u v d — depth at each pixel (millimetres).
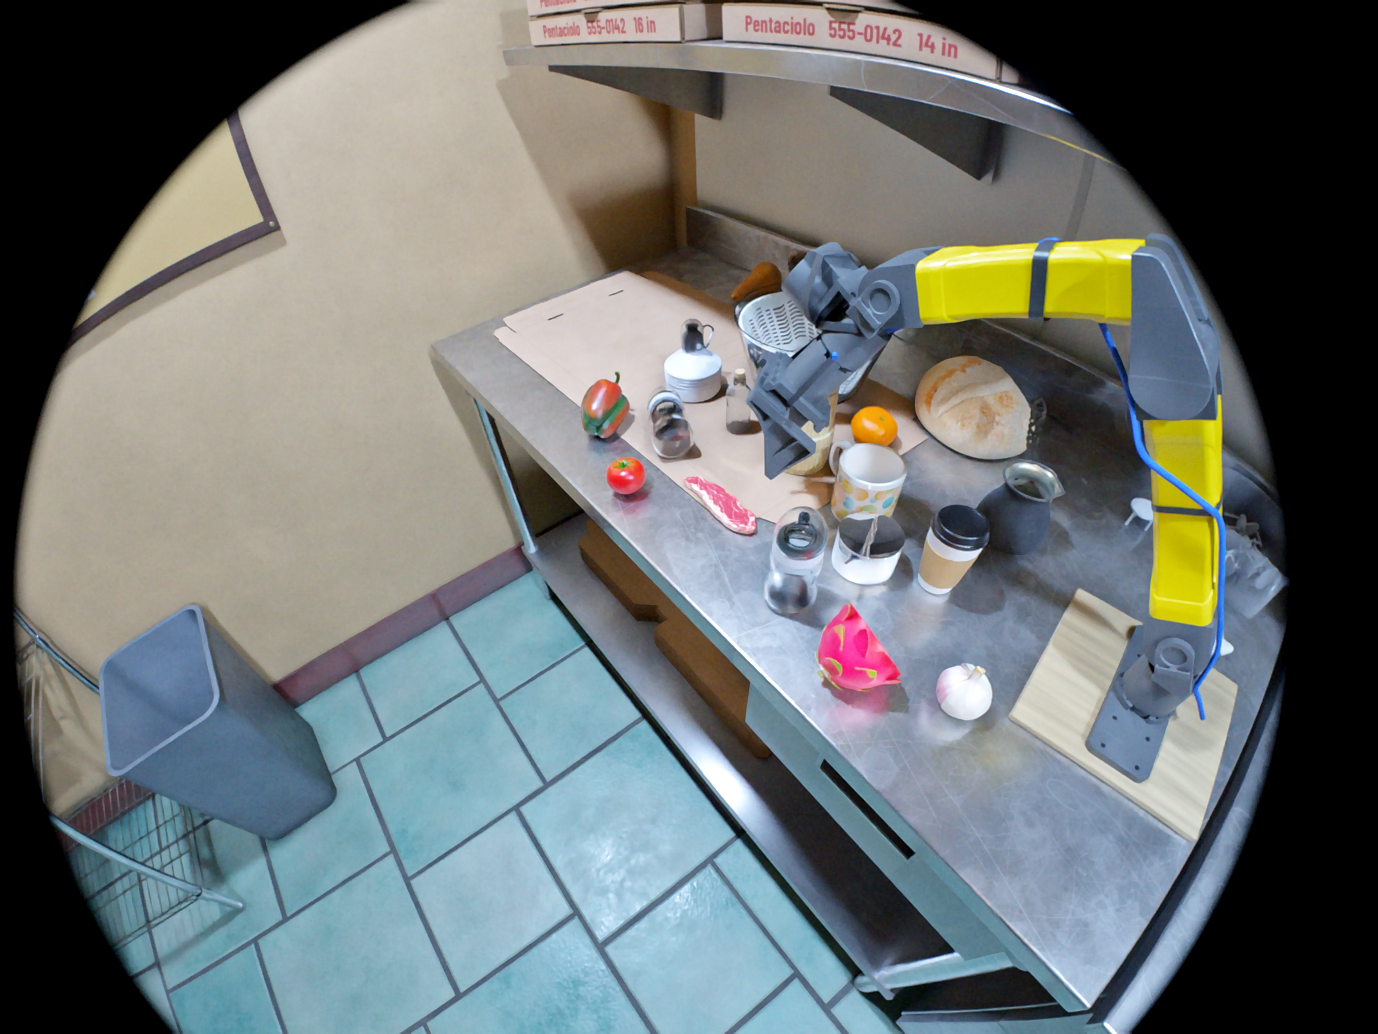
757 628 667
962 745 558
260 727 1225
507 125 1072
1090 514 737
